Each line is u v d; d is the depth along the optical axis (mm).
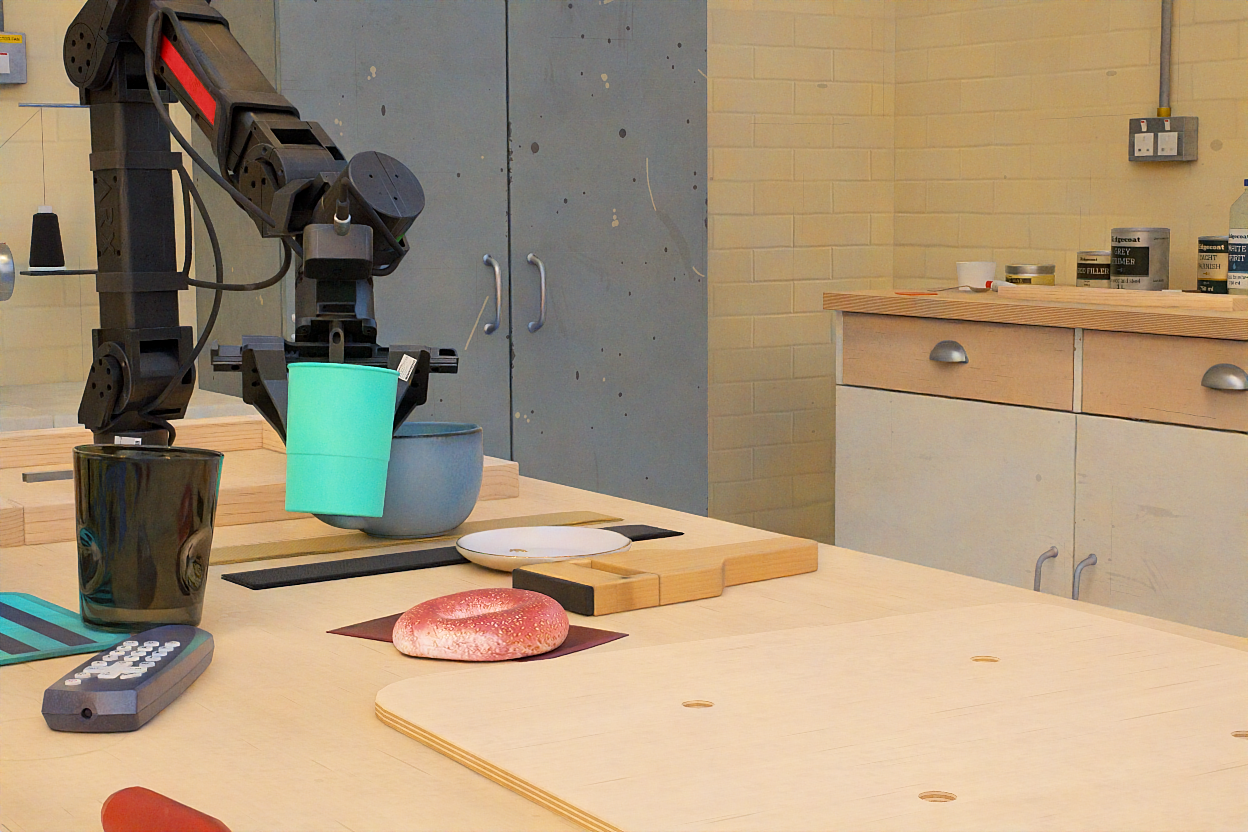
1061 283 4424
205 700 1047
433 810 859
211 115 1581
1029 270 4218
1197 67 4074
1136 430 3494
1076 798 840
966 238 4665
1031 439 3707
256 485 1603
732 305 4641
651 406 4033
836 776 874
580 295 3922
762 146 4646
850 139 4780
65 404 3401
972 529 3853
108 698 979
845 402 4144
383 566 1400
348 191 1390
